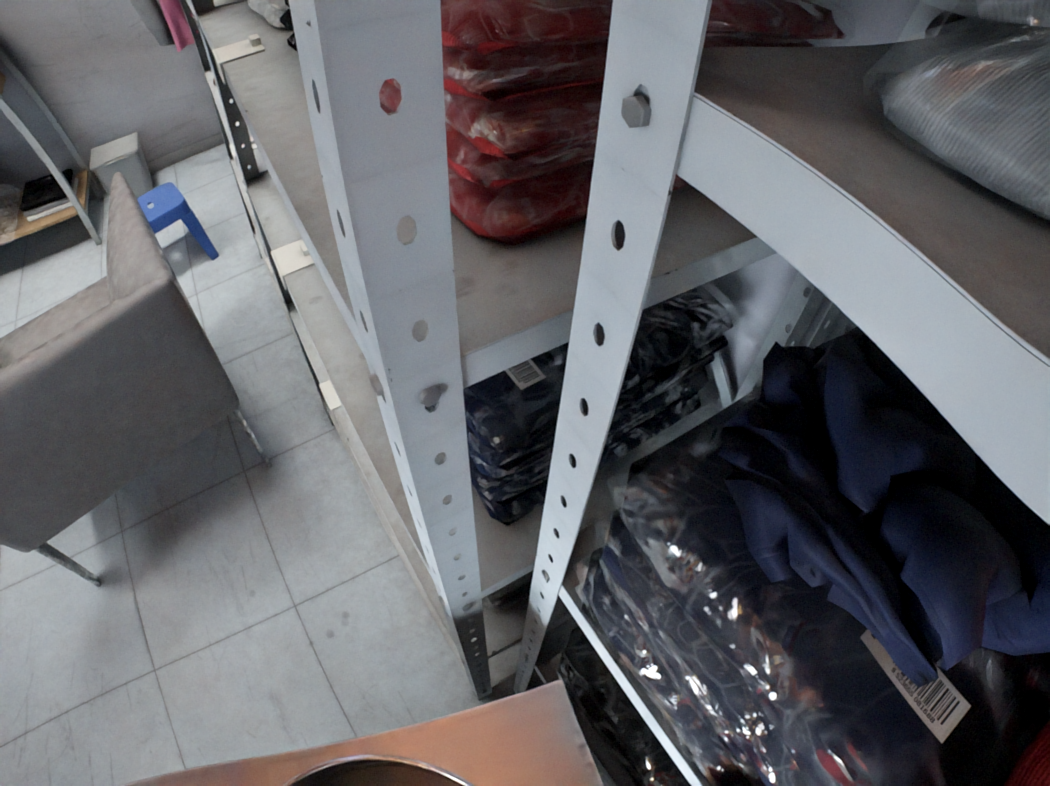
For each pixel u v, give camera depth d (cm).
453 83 23.7
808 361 27.7
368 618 130.4
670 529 26.1
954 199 11.0
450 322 23.2
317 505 147.5
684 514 25.9
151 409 107.9
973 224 10.4
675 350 52.7
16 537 97.3
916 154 12.4
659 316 54.0
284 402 166.9
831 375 25.0
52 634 118.4
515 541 57.4
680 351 52.9
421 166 16.8
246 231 218.2
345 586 134.8
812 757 19.2
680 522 25.9
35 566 128.9
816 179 11.0
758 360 58.0
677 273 30.2
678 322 53.7
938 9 26.8
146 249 100.4
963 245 9.7
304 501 148.0
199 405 118.2
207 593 130.5
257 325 185.7
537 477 56.3
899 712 19.5
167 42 157.3
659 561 26.0
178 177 250.6
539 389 48.7
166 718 109.9
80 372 89.3
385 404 27.6
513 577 56.3
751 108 12.6
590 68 25.2
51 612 121.8
